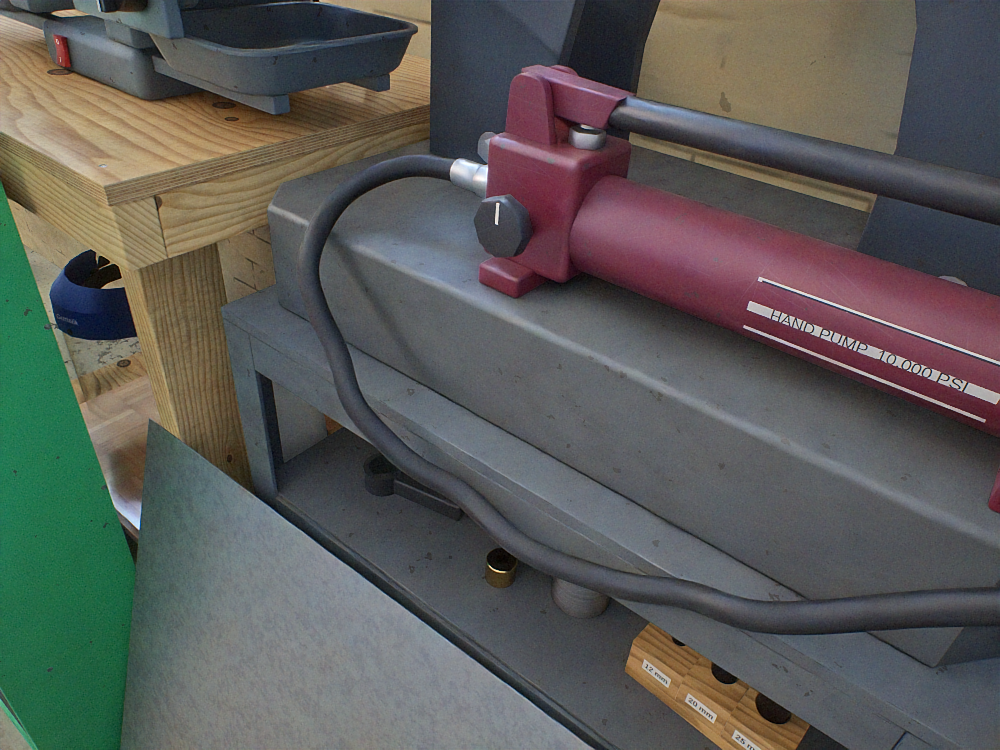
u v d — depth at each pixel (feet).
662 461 1.473
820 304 1.278
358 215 1.942
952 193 1.139
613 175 1.566
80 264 4.322
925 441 1.309
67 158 1.954
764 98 2.465
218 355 2.644
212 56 1.963
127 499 3.838
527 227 1.498
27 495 2.536
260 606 2.534
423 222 1.935
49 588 2.766
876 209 1.623
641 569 1.482
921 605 1.091
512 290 1.618
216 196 2.098
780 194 2.306
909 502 1.184
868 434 1.314
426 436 1.758
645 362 1.456
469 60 2.135
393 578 2.241
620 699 1.964
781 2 2.308
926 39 1.433
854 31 2.219
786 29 2.333
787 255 1.321
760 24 2.374
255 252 4.932
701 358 1.483
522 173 1.539
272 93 2.022
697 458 1.413
